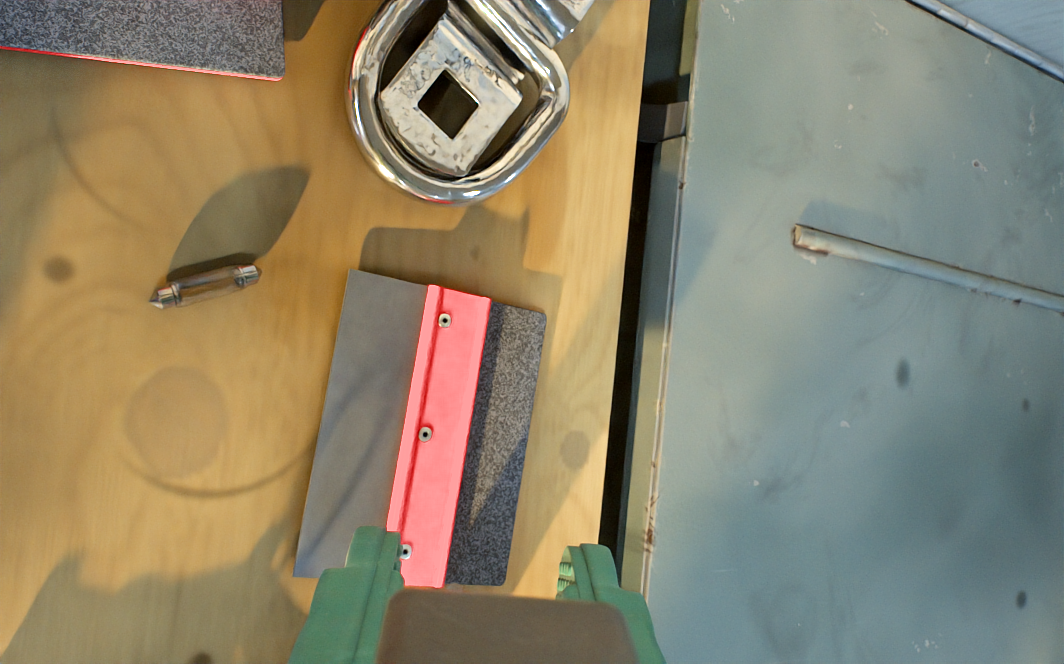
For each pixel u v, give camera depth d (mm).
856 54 414
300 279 276
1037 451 494
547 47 303
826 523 398
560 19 307
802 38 394
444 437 295
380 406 285
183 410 257
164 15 251
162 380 254
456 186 291
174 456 256
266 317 270
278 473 271
